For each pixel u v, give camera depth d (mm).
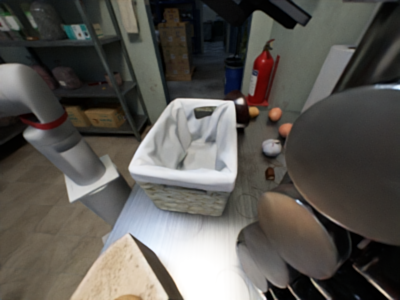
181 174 198
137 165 211
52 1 1279
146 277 142
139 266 149
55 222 1124
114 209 543
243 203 315
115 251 161
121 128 1750
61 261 945
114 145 1769
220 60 4691
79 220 1131
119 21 1337
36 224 1117
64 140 363
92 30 1072
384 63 59
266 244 128
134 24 1271
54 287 855
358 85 69
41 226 1105
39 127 318
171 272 234
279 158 408
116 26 1326
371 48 63
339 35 548
